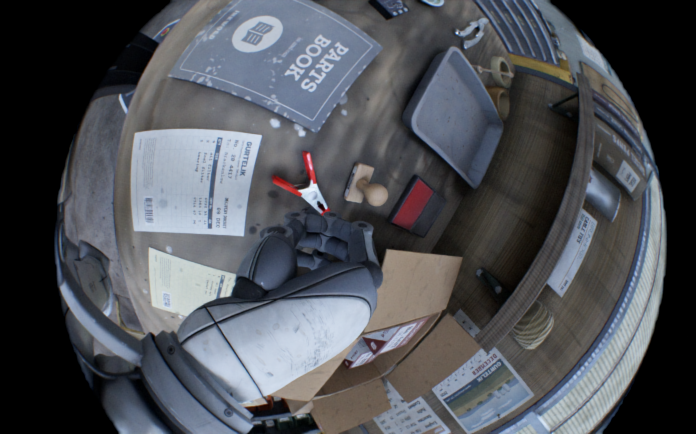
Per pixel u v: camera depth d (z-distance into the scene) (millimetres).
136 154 103
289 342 68
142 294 189
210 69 105
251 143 206
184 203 192
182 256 224
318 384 308
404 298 286
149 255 180
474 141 397
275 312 69
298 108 197
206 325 53
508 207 400
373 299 106
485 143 405
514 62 789
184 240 216
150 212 159
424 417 448
